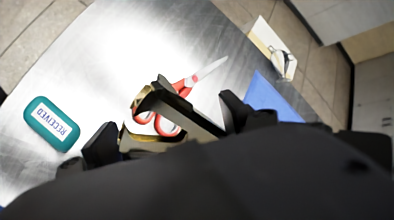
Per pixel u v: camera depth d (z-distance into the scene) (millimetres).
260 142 53
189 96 368
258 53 482
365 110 2517
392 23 2249
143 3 350
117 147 123
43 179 237
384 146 59
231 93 119
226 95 117
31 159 233
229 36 442
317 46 2578
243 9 1903
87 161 97
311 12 2239
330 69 2671
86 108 280
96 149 97
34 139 239
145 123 311
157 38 354
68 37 278
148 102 109
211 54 408
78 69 281
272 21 2116
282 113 486
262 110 94
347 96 2857
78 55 283
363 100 2617
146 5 352
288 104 504
